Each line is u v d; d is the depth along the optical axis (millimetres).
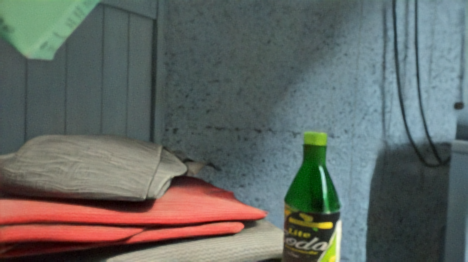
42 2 218
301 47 1833
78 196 498
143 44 1590
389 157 1974
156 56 1630
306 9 1828
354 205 1949
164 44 1666
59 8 221
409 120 1994
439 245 1954
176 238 554
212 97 1745
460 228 1410
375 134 1957
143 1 1551
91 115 1394
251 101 1792
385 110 1963
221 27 1735
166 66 1689
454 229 1434
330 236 402
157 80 1643
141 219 508
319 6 1843
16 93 1164
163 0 1646
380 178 1978
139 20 1564
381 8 1923
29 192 492
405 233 2028
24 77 1182
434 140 2040
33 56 226
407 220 2027
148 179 524
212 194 745
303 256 402
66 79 1304
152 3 1591
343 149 1912
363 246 1975
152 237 514
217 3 1728
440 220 2076
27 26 219
